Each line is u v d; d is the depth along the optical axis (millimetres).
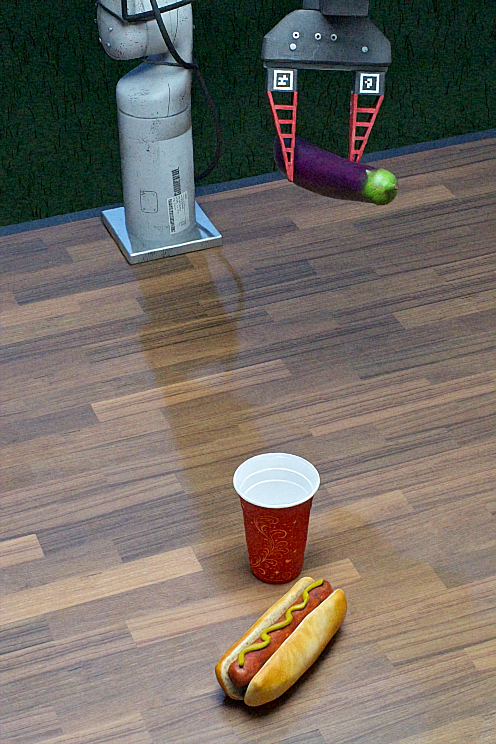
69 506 1588
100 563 1516
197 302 1900
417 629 1434
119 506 1586
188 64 1805
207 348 1818
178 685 1382
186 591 1482
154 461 1646
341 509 1576
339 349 1811
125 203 1994
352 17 1483
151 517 1571
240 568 1507
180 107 1903
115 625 1446
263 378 1766
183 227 1996
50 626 1446
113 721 1349
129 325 1861
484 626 1436
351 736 1330
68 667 1403
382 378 1762
